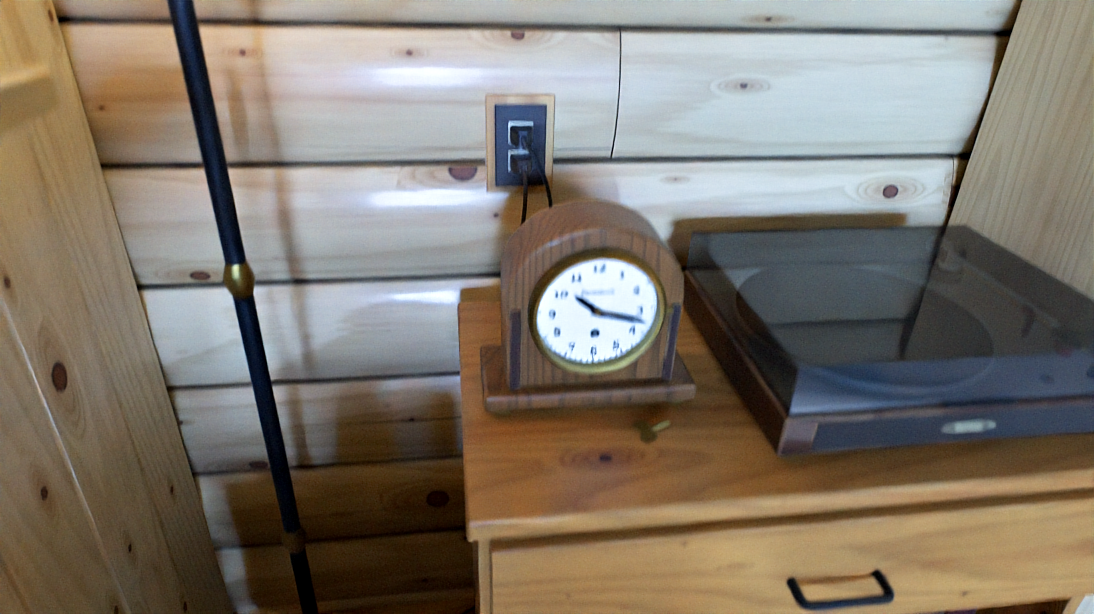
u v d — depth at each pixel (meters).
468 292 1.065
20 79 0.368
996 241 1.001
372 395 1.133
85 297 0.834
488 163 0.955
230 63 0.858
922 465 0.714
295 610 1.345
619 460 0.707
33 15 0.752
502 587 0.662
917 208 1.087
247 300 0.759
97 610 0.833
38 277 0.741
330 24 0.873
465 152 0.962
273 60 0.864
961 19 0.964
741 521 0.680
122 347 0.921
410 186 0.968
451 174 0.974
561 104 0.934
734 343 0.797
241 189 0.938
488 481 0.675
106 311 0.883
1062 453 0.737
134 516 0.934
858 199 1.067
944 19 0.961
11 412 0.689
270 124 0.897
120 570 0.890
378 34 0.875
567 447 0.722
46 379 0.748
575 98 0.932
